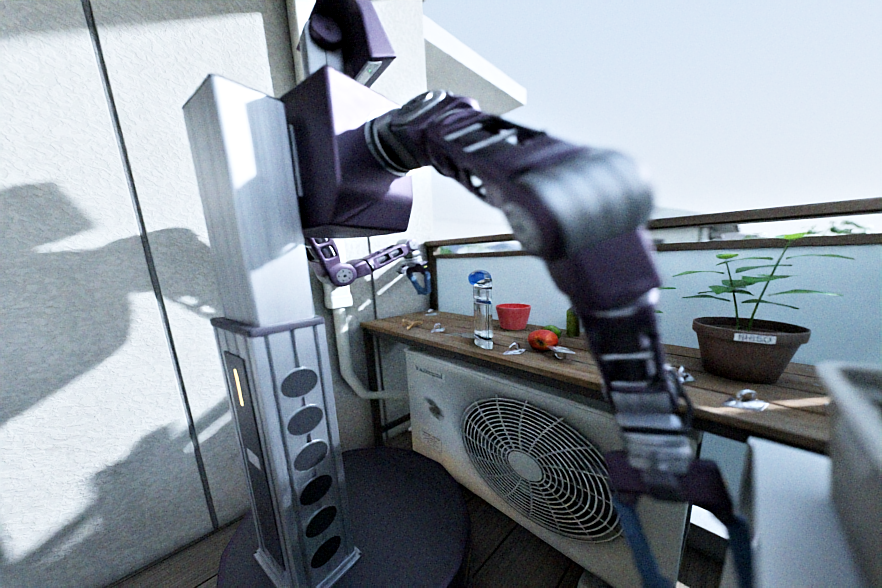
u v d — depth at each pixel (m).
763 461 0.269
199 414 0.817
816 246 0.568
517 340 0.798
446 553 0.589
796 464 0.265
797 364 0.576
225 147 0.373
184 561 0.784
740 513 0.311
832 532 0.200
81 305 0.647
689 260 0.704
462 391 0.849
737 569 0.254
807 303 0.589
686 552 0.772
